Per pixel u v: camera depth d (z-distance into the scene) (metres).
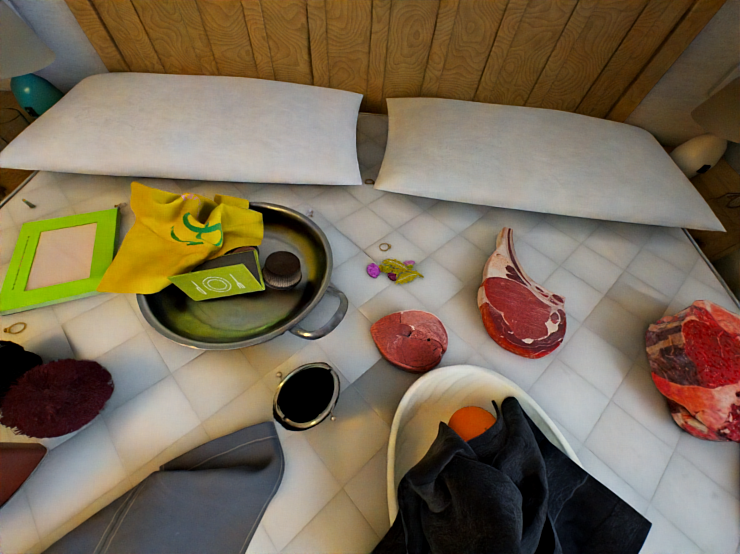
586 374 0.475
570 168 0.584
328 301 0.520
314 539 0.347
